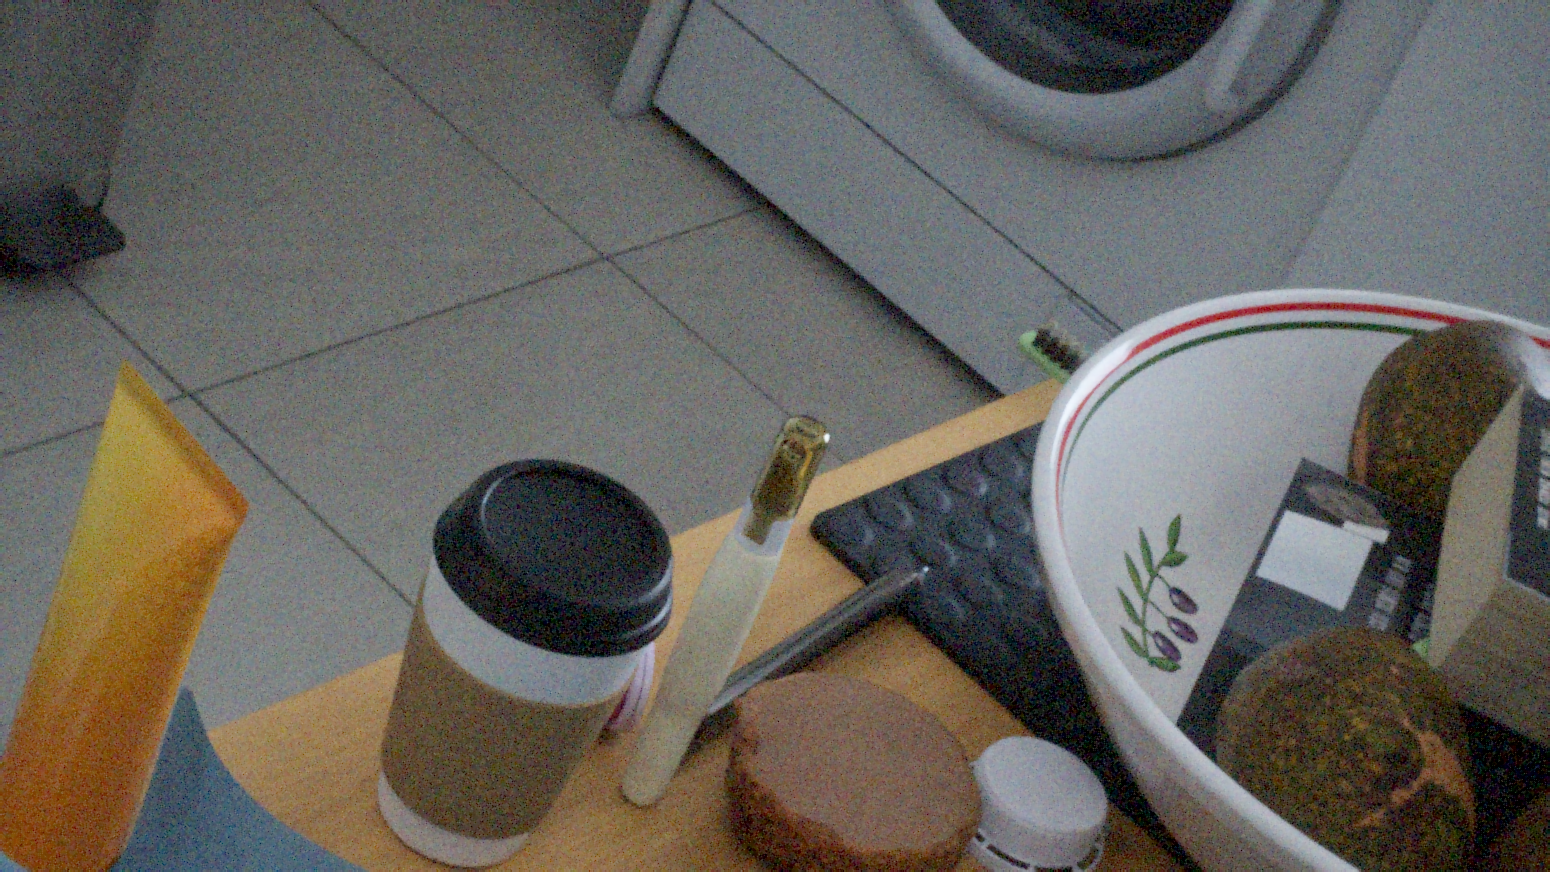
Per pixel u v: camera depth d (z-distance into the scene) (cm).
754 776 103.0
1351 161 266.4
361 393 269.8
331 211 286.9
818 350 296.1
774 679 109.9
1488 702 108.0
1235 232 278.9
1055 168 288.1
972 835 104.3
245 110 293.8
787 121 304.7
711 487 276.2
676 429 280.4
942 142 294.6
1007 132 290.2
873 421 290.9
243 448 259.8
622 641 94.8
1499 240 260.2
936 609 116.9
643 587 95.3
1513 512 108.1
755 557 99.4
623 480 272.9
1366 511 117.1
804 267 305.1
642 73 310.6
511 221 295.0
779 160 306.3
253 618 245.9
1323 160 272.2
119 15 256.3
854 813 103.1
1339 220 268.3
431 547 258.6
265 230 281.7
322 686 104.4
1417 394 117.1
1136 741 103.9
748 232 306.3
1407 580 114.7
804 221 306.3
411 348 276.4
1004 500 123.1
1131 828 112.5
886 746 105.5
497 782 97.6
